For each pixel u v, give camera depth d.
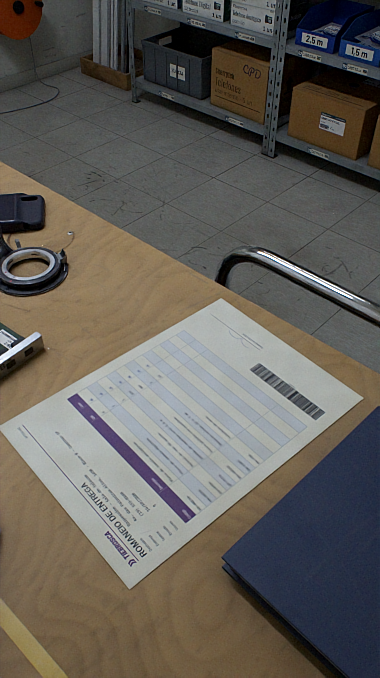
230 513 0.511
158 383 0.618
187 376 0.625
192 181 2.628
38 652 0.430
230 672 0.421
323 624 0.425
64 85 3.411
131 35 3.005
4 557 0.481
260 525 0.480
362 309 0.700
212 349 0.655
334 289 0.721
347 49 2.307
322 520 0.484
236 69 2.724
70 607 0.453
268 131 2.728
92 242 0.802
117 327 0.680
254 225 2.379
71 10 3.418
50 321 0.687
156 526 0.501
